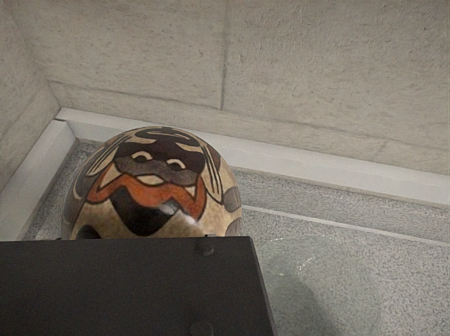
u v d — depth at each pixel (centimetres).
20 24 34.6
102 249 11.4
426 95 32.5
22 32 35.5
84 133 45.9
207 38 31.7
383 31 27.8
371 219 52.6
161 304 8.4
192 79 36.7
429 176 41.8
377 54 29.7
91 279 9.6
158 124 44.5
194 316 7.9
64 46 36.1
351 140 40.2
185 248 11.5
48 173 41.6
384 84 32.3
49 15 32.9
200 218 18.8
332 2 26.5
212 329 7.3
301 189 49.5
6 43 33.9
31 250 11.4
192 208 18.7
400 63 30.0
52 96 43.4
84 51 36.1
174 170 19.5
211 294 8.8
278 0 27.2
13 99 36.3
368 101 34.5
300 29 29.1
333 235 54.7
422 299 49.1
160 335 7.3
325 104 36.1
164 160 19.8
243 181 50.0
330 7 26.9
